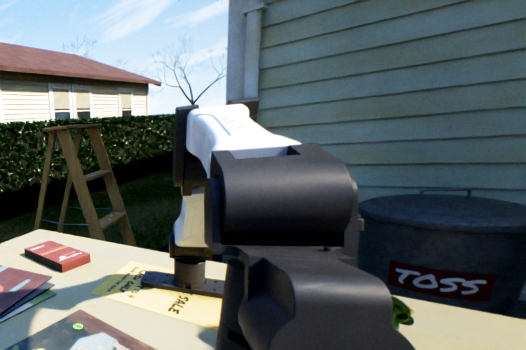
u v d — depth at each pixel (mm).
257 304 182
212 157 250
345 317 142
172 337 544
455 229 1132
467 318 514
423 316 530
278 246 210
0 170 4347
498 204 1173
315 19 1647
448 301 1201
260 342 163
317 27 1645
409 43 1449
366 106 1586
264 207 203
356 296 141
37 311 672
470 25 1321
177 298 663
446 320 515
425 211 1220
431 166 1484
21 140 4679
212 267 789
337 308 143
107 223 1877
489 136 1354
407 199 1335
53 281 804
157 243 2994
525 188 1314
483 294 1150
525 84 1266
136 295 693
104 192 5882
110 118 6100
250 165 216
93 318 617
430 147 1472
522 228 1063
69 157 1794
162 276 745
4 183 4531
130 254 926
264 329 163
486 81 1323
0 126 4347
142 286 729
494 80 1309
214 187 225
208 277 739
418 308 552
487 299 1151
